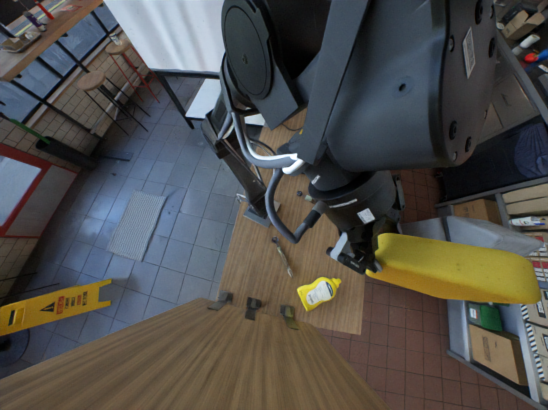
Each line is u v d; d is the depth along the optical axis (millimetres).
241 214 674
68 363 138
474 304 1148
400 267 160
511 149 1080
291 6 60
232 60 90
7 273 1328
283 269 607
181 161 1809
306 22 66
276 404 154
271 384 184
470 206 1299
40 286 1382
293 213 675
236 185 1706
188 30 900
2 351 1167
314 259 617
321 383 203
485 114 52
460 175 1432
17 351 1197
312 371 229
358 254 178
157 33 942
